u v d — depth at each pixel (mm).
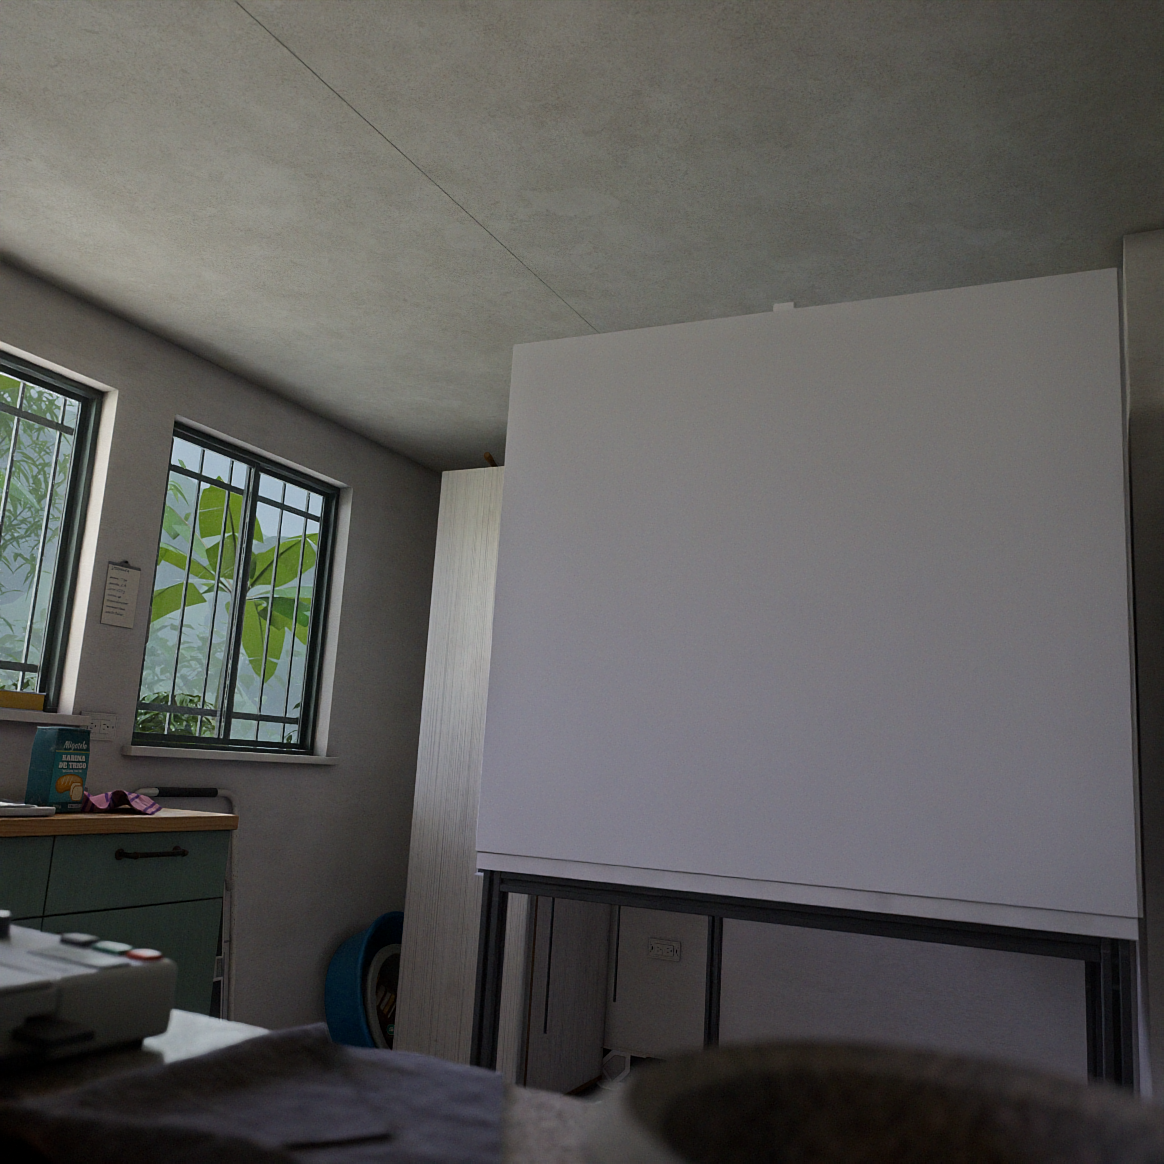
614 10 1614
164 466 3028
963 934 1470
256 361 3165
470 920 3307
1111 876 1389
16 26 1733
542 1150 456
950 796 1489
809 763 1578
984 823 1464
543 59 1735
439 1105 499
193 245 2455
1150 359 2098
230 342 3029
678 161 2000
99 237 2444
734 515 1701
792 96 1790
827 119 1847
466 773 3412
